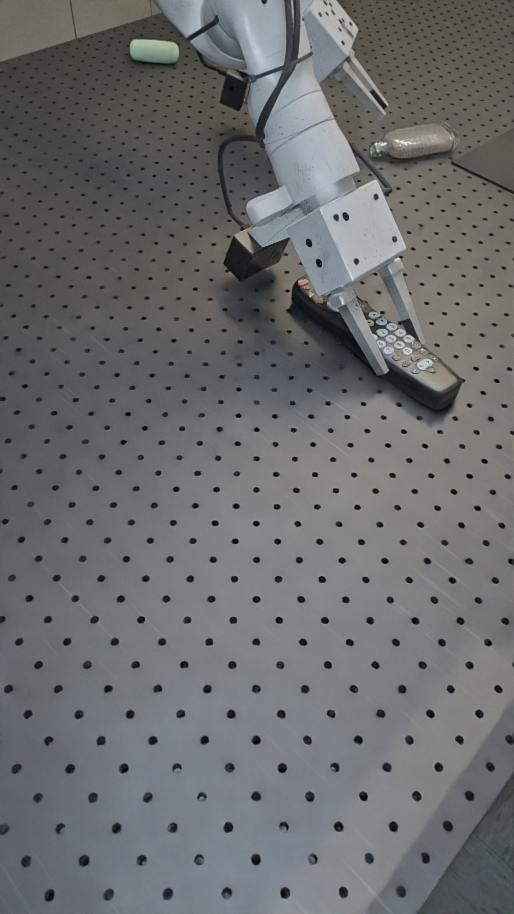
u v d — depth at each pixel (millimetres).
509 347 726
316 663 498
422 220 877
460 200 911
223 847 421
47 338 710
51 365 685
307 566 549
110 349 703
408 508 588
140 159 951
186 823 429
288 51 572
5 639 501
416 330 694
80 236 829
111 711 471
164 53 1135
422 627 519
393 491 599
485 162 970
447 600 534
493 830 1071
